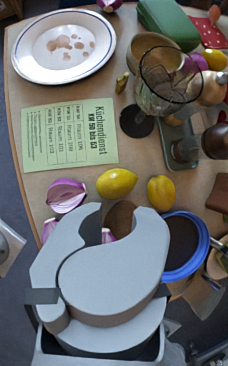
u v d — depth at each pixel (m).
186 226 0.360
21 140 0.323
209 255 0.356
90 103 0.329
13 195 1.037
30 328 1.103
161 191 0.292
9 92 0.313
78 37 0.312
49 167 0.330
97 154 0.336
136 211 0.139
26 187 0.330
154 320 0.056
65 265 0.072
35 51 0.306
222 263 0.337
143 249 0.085
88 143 0.334
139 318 0.057
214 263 0.368
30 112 0.319
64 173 0.335
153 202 0.309
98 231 0.146
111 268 0.072
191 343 1.206
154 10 0.264
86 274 0.068
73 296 0.056
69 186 0.285
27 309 0.053
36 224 0.336
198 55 0.290
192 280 0.358
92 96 0.330
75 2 0.324
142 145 0.344
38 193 0.332
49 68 0.313
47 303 0.051
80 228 0.108
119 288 0.061
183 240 0.360
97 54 0.312
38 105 0.321
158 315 0.058
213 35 0.342
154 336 0.067
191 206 0.362
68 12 0.289
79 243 0.089
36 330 0.062
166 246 0.088
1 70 0.968
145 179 0.349
